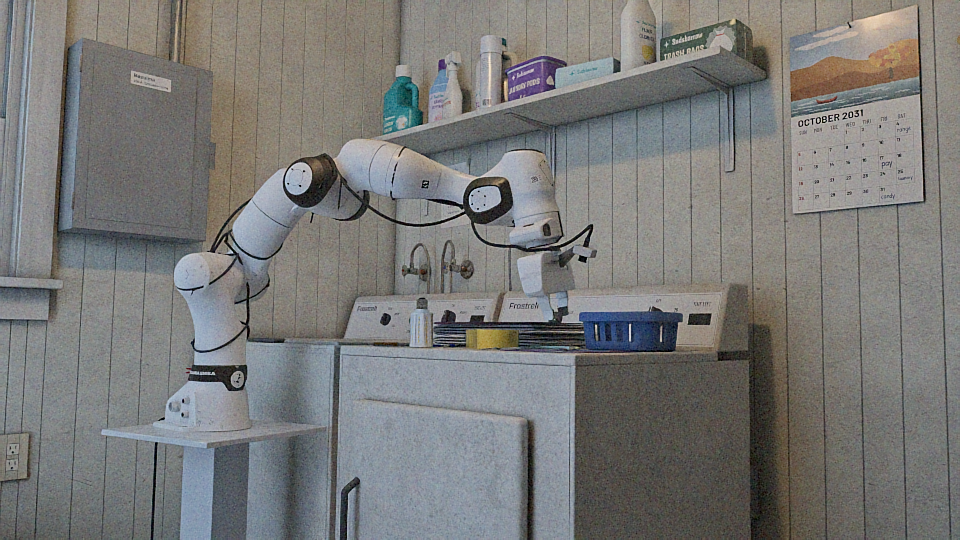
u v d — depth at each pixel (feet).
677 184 6.772
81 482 6.773
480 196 4.779
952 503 5.151
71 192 6.519
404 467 5.132
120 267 7.096
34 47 6.598
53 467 6.618
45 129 6.633
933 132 5.382
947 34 5.360
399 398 5.391
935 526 5.212
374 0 9.374
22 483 6.444
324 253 8.697
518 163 4.693
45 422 6.590
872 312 5.584
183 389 5.629
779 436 5.996
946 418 5.212
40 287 6.427
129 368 7.112
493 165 8.361
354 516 5.471
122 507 7.011
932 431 5.264
